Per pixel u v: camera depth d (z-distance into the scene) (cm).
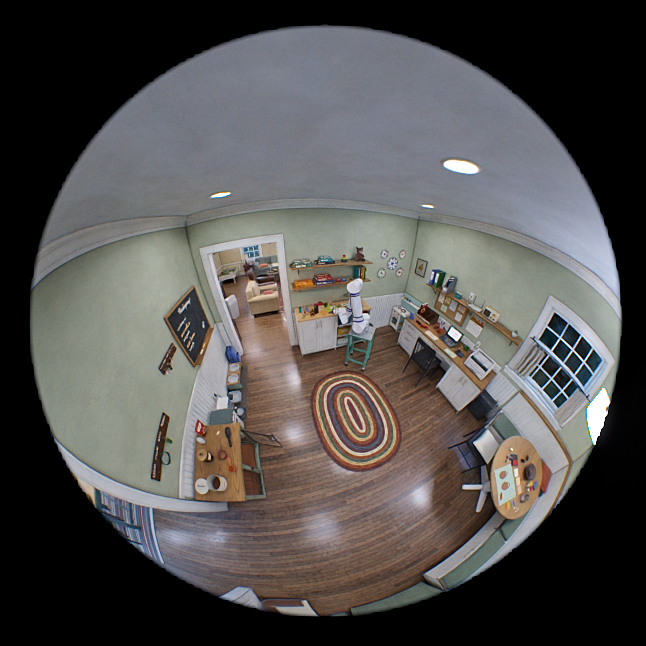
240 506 102.4
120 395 50.2
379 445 176.2
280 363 301.8
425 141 29.5
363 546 68.8
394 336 366.8
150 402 77.8
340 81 10.7
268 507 108.3
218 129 21.5
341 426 202.8
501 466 67.3
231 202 149.0
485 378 164.6
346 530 88.5
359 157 55.2
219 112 14.5
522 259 109.9
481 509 61.4
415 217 260.6
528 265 103.6
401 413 213.1
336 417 214.7
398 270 320.7
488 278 167.9
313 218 219.9
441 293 261.6
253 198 152.2
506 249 128.7
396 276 329.3
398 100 14.1
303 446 178.8
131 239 69.4
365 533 83.1
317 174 86.1
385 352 324.6
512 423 117.7
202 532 55.8
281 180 94.9
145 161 17.3
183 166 34.5
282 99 15.9
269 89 11.6
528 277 107.4
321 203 207.3
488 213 91.2
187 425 113.4
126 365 63.3
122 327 64.9
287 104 18.2
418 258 296.5
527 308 115.7
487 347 183.8
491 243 148.1
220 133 23.9
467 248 189.4
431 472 132.6
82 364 25.0
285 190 132.6
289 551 63.4
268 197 161.0
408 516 91.9
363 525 92.1
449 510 81.6
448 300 249.0
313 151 50.0
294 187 122.8
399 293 358.7
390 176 78.5
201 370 178.8
